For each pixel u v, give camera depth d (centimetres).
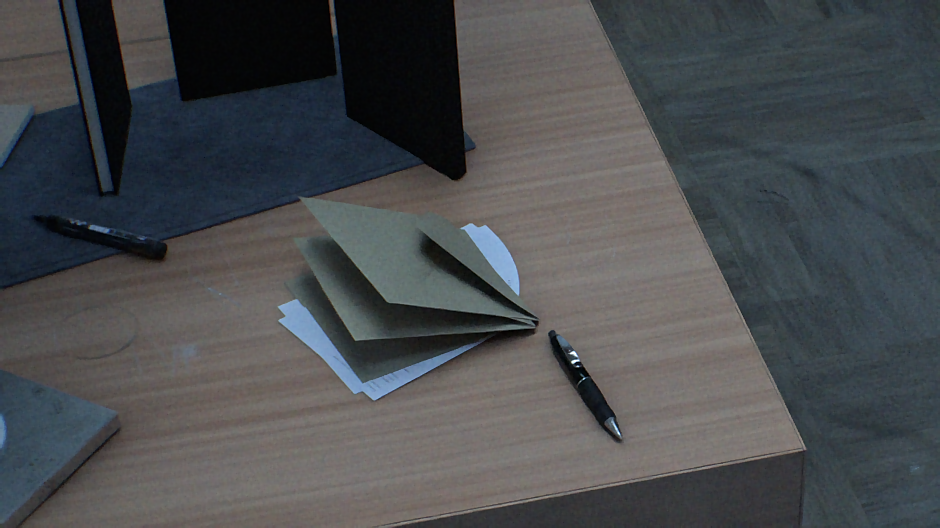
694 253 167.5
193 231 169.1
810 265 295.4
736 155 318.3
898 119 327.3
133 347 156.8
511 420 150.5
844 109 329.5
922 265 295.7
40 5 200.1
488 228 169.9
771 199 308.7
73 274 164.3
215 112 183.7
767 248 298.6
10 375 151.3
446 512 142.6
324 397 152.3
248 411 150.9
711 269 165.8
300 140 180.1
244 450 147.5
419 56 169.9
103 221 169.9
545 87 188.1
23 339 157.5
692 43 345.9
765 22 351.9
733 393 153.3
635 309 161.4
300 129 181.5
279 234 169.0
